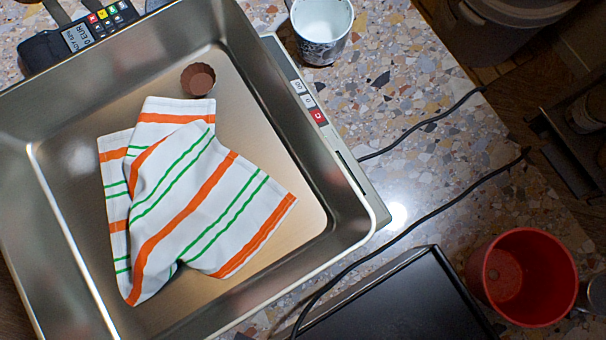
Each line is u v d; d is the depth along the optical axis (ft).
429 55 2.039
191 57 1.661
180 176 1.532
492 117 1.961
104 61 1.497
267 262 1.476
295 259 1.443
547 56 5.420
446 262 1.498
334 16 1.961
